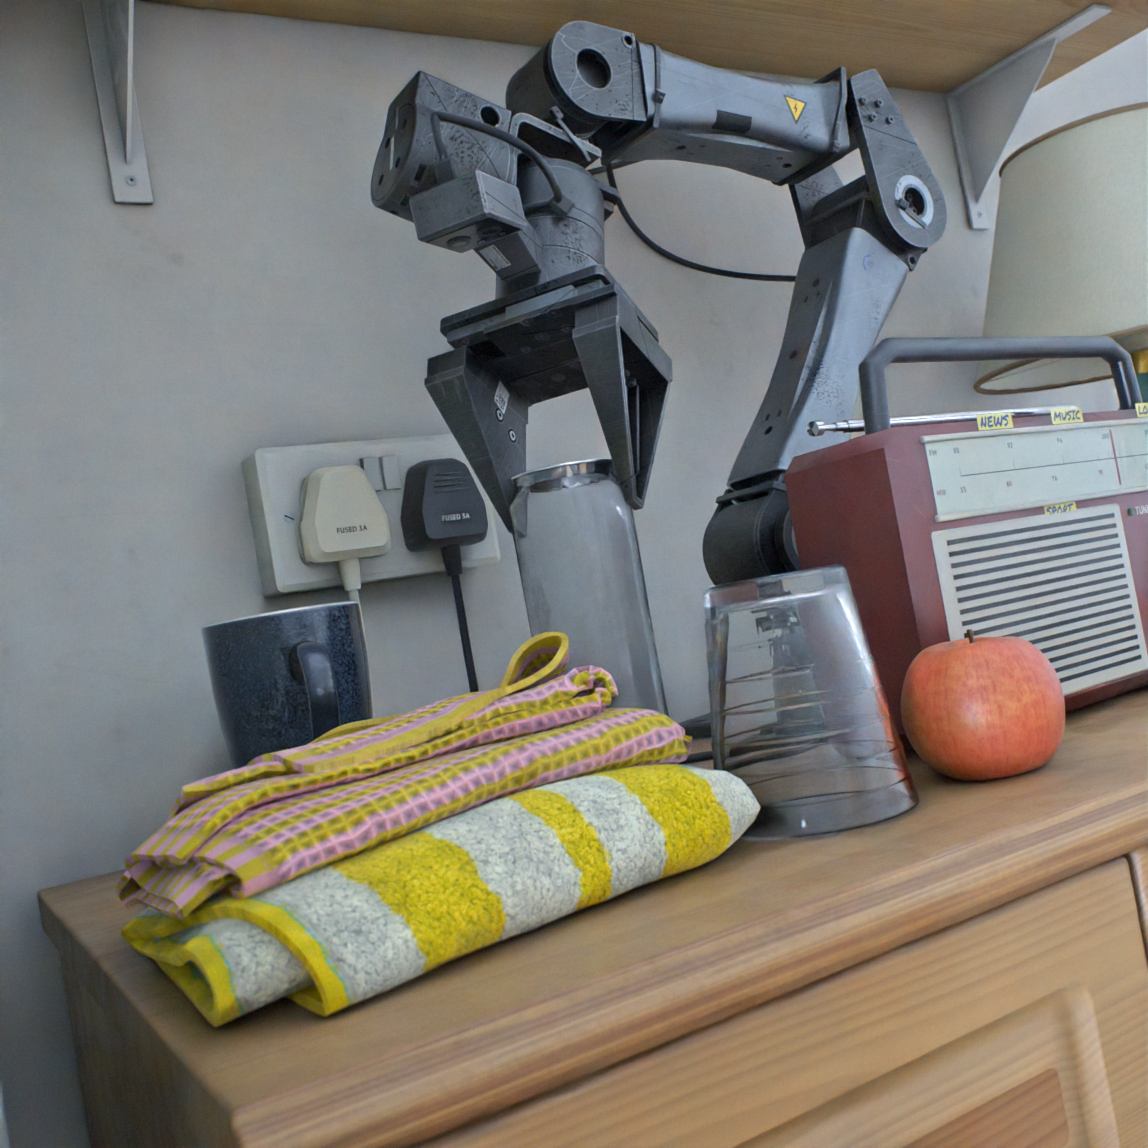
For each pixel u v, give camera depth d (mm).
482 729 417
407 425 776
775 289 952
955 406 1043
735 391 919
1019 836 390
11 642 643
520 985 310
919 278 1039
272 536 685
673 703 856
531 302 618
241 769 390
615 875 373
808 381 759
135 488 685
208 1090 276
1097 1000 407
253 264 736
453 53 826
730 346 922
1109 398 1156
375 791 370
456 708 430
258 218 741
